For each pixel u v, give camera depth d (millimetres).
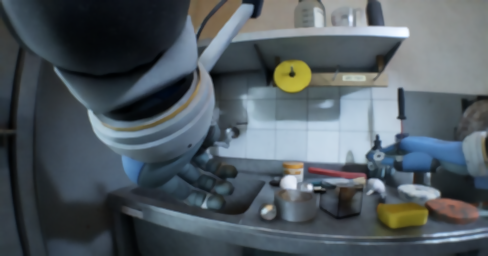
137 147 93
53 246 328
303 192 462
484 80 598
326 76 638
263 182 747
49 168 350
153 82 89
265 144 874
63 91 386
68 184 399
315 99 821
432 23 679
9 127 236
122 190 504
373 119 752
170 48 89
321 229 342
